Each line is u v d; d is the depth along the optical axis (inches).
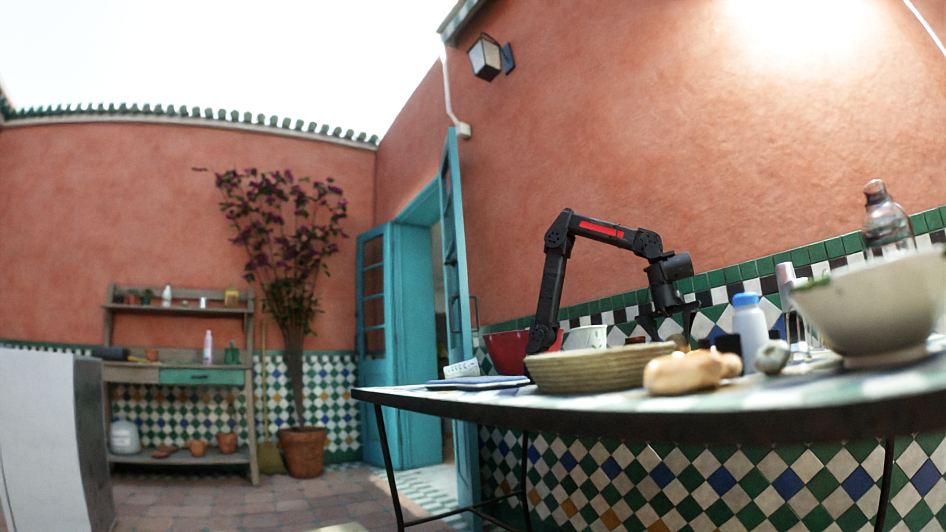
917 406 3.06
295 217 116.83
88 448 35.62
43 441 27.05
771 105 23.89
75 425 31.87
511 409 16.17
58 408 30.11
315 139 124.02
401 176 111.28
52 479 26.54
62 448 29.16
